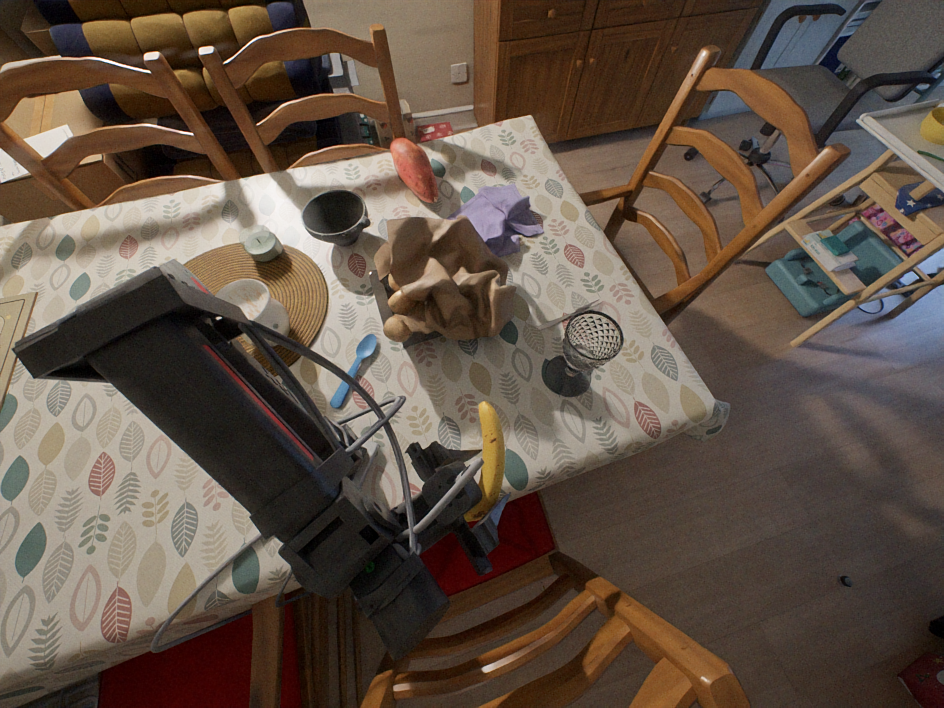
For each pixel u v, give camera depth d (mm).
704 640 1111
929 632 1130
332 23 1651
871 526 1262
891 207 1248
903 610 1154
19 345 208
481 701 1039
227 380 252
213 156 881
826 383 1503
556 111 1907
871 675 1080
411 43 1802
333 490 281
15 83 696
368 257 783
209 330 303
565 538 1230
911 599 1168
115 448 594
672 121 885
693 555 1213
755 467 1346
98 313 218
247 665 700
